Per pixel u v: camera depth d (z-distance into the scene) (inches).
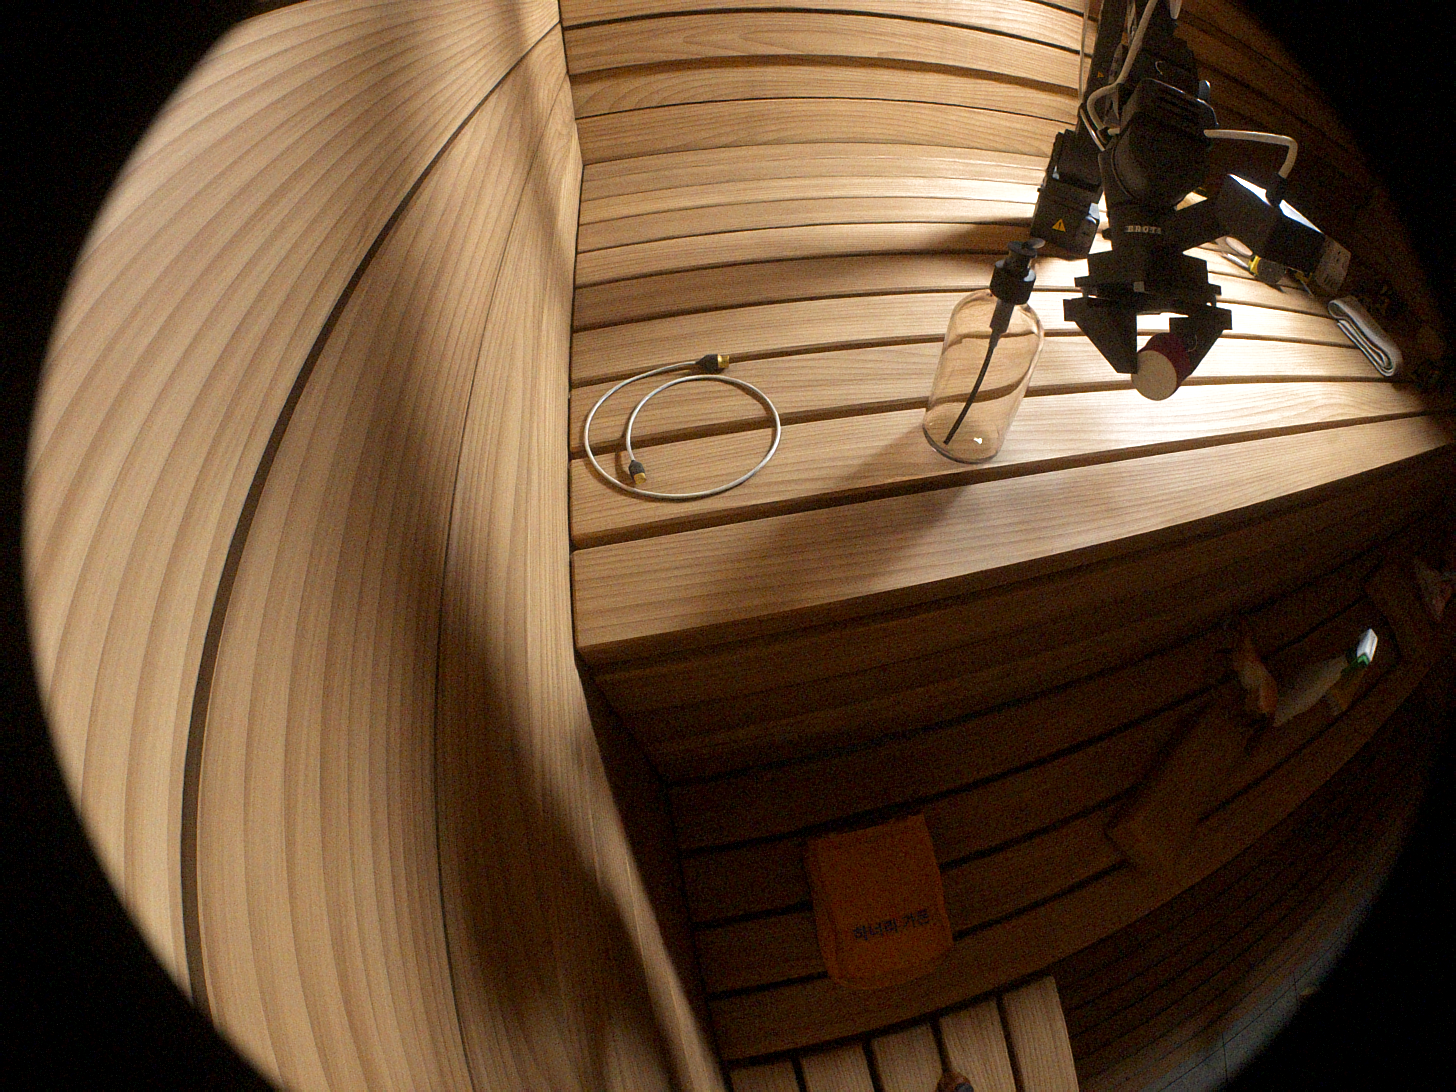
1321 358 25.54
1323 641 32.51
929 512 17.85
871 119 37.09
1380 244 40.53
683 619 15.83
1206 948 33.43
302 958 2.74
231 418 3.45
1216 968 31.91
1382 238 39.66
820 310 24.05
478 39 10.21
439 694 6.98
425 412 7.81
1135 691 31.86
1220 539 19.45
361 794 4.48
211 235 2.93
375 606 5.66
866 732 28.74
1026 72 32.89
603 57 29.10
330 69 4.22
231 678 3.11
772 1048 21.53
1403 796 35.76
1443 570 33.64
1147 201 11.27
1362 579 35.59
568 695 13.86
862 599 16.26
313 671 4.24
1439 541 37.86
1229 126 35.01
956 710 29.64
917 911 21.78
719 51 30.31
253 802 2.96
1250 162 39.33
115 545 2.10
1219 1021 28.34
